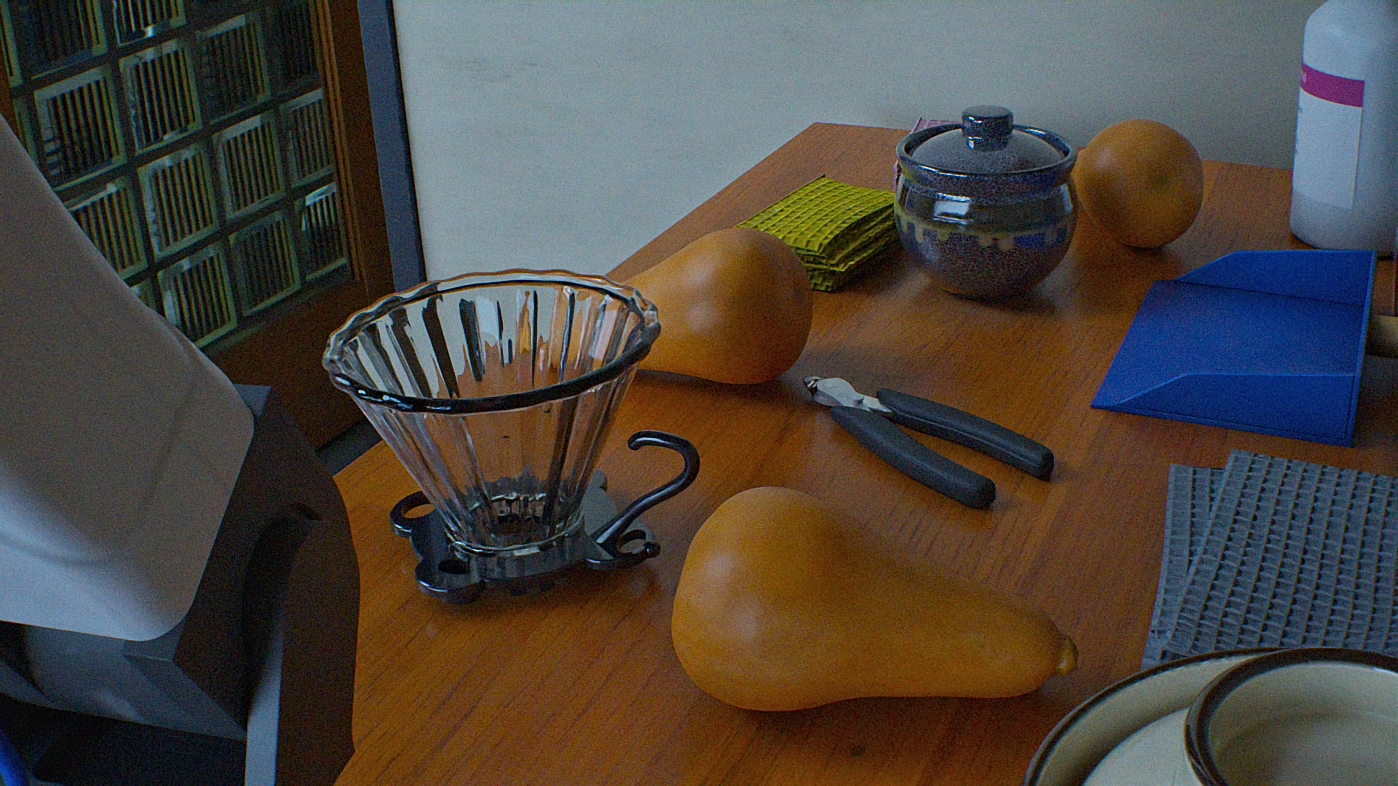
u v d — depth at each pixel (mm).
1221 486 537
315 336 2553
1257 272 718
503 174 1268
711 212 874
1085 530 543
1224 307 707
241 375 2406
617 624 509
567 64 1195
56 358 250
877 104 1095
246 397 307
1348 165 743
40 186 244
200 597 285
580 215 1251
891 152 960
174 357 280
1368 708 285
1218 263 725
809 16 1088
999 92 1049
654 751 448
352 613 332
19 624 303
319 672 317
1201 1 958
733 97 1144
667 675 482
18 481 243
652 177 1205
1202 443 595
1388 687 280
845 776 432
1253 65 960
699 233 844
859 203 797
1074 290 743
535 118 1230
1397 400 617
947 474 566
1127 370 653
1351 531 507
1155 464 583
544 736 457
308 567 311
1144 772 288
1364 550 499
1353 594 477
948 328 710
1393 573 486
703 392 664
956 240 706
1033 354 679
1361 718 285
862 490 580
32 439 245
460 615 519
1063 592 509
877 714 457
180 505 278
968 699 460
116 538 263
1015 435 589
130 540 266
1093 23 998
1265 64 956
